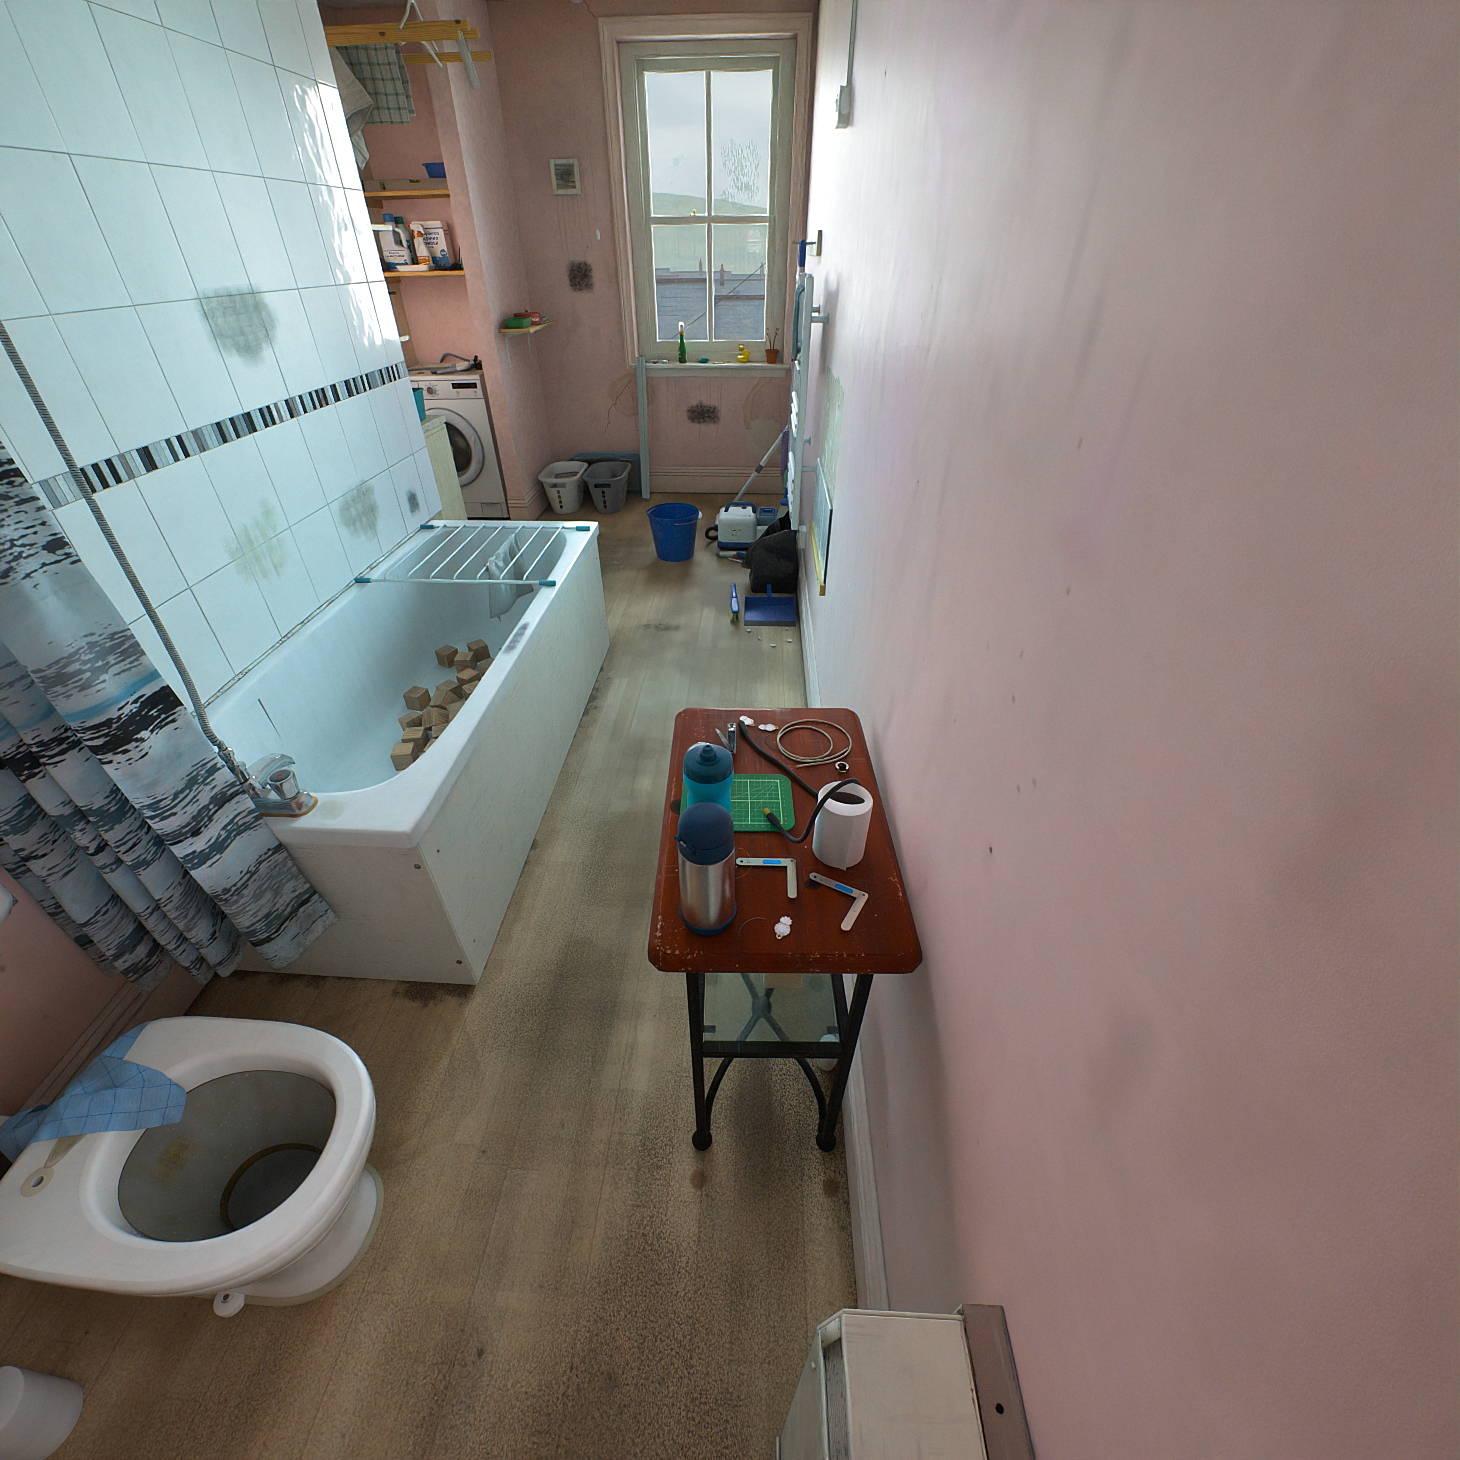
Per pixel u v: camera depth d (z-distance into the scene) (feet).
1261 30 0.959
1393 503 0.755
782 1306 3.569
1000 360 2.062
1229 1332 0.958
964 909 2.268
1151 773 1.224
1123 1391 1.214
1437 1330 0.661
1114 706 1.360
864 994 3.102
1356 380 0.806
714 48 11.096
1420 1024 0.704
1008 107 2.017
